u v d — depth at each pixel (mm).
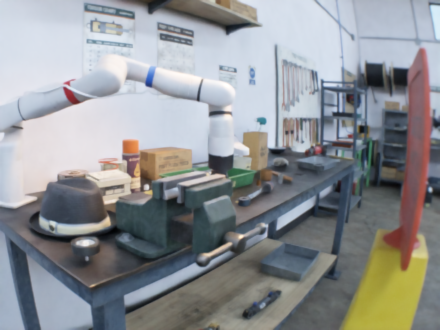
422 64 232
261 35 2384
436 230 2630
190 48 1840
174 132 1839
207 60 1959
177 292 1841
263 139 1687
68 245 769
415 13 3904
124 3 1490
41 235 827
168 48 1724
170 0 1486
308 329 1599
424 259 305
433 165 4233
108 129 1541
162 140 1785
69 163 1425
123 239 760
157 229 717
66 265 664
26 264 1163
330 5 3726
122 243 751
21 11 1157
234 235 616
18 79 1209
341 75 4110
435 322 1256
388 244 360
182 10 1726
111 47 1480
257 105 2421
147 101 1678
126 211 789
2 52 1141
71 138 1415
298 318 1726
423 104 246
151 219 727
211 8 1661
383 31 4559
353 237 2842
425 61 225
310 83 3099
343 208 2073
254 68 2339
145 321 1560
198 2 1564
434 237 2470
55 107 946
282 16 2632
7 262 1268
